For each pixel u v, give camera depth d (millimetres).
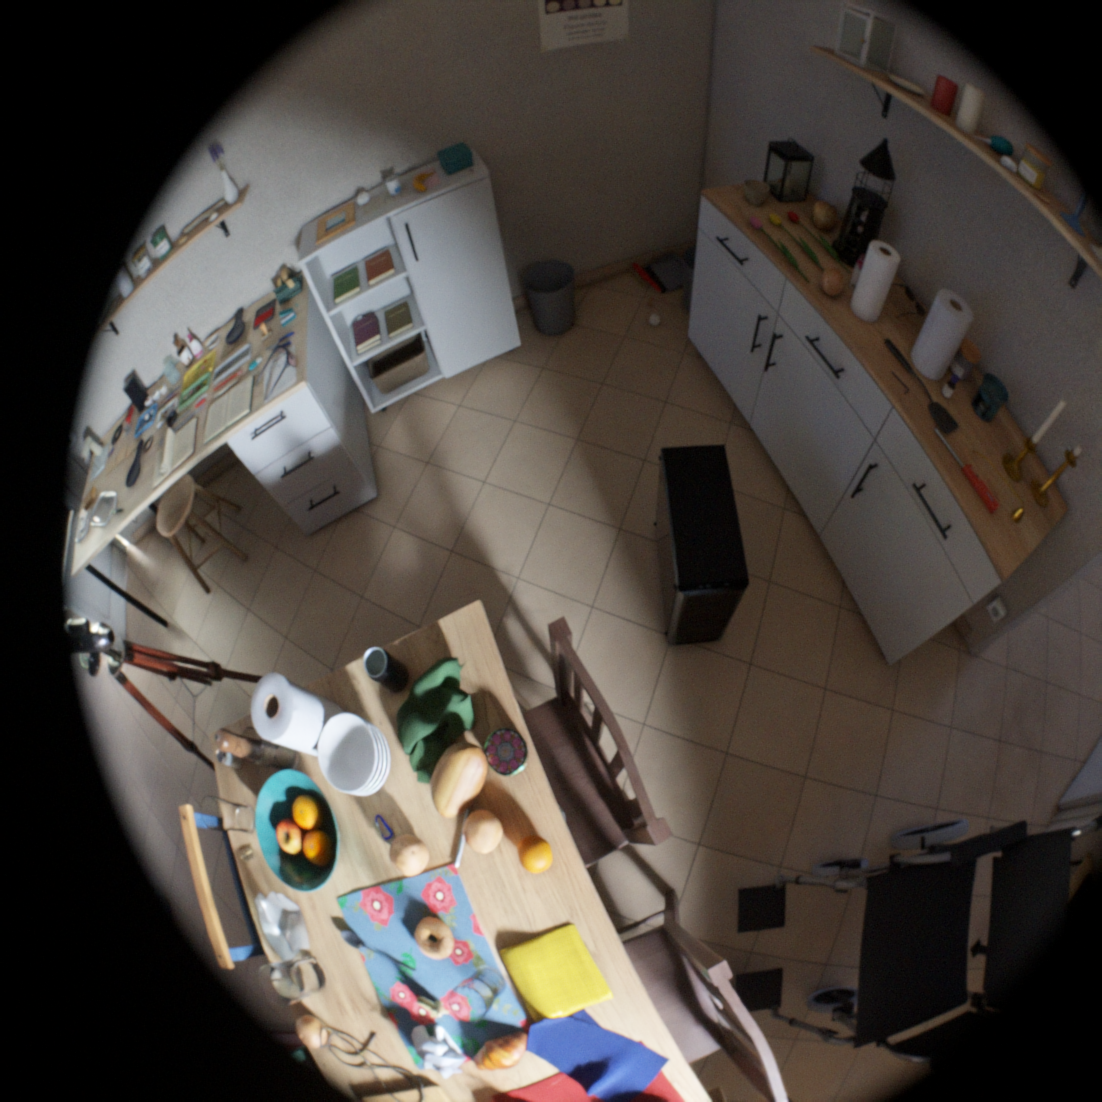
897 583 1513
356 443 1998
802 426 1746
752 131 1808
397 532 2047
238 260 1479
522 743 963
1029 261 943
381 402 2242
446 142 1640
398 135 1501
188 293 1403
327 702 956
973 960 1240
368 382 2259
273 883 828
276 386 1436
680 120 1998
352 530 2054
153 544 2046
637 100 1830
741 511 2067
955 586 1237
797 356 1605
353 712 1017
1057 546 1205
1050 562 1252
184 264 1292
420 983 768
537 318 2398
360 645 1848
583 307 2566
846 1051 1159
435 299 1930
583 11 1353
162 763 1553
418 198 1530
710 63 1750
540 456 2183
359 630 1873
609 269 2628
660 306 2564
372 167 1555
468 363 2302
